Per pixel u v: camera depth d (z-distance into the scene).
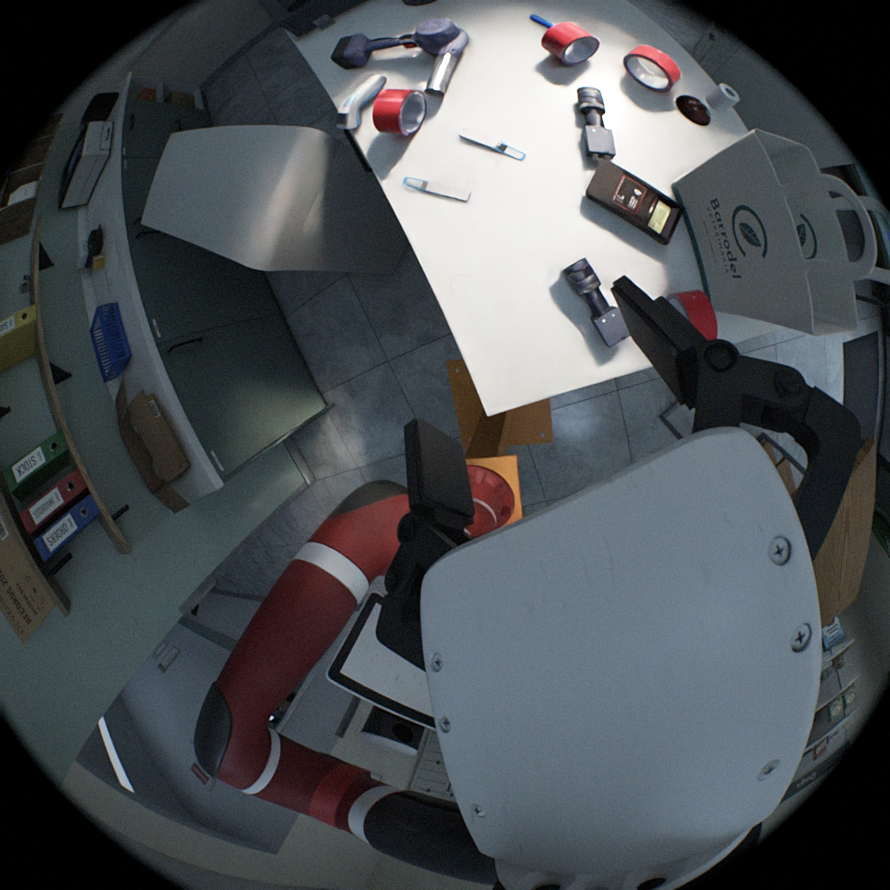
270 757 0.189
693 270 0.352
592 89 0.217
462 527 0.120
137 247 0.714
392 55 0.264
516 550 0.071
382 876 0.692
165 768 0.956
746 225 0.179
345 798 0.181
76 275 0.660
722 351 0.056
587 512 0.063
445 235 0.450
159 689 2.013
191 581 1.115
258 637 0.268
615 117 0.259
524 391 0.537
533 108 0.295
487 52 0.236
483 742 0.051
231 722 0.186
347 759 1.369
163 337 0.868
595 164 0.323
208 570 1.219
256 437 1.225
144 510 1.003
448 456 0.134
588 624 0.050
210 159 0.463
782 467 0.926
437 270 0.481
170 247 0.873
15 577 0.241
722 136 0.183
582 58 0.191
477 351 0.528
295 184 0.504
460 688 0.062
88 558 0.680
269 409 1.323
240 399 1.185
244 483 1.568
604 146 0.282
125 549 0.707
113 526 0.687
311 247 0.717
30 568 0.319
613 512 0.059
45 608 0.323
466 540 0.119
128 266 0.683
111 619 0.679
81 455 0.750
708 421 0.055
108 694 0.480
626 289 0.080
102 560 0.741
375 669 0.359
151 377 0.855
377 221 0.896
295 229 0.613
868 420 0.641
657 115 0.223
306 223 0.626
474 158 0.371
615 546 0.055
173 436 0.942
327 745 1.364
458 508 0.121
